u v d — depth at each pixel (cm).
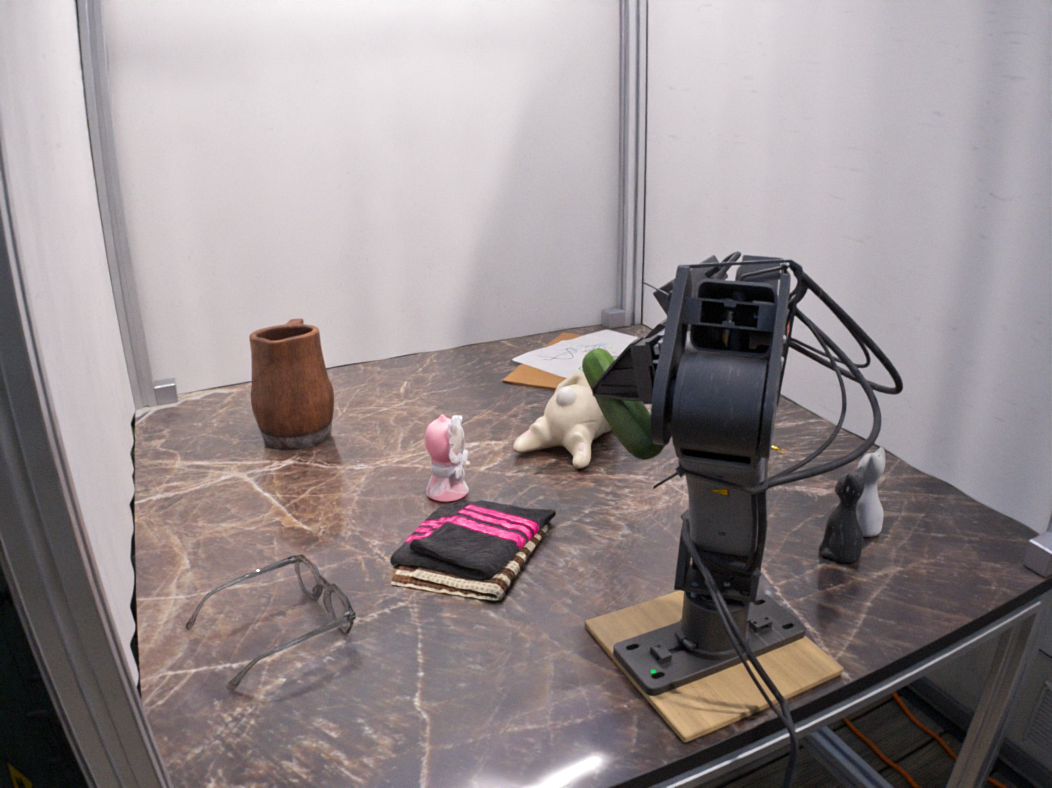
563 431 119.1
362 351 159.9
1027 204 89.6
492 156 156.8
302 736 69.6
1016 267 92.9
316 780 64.8
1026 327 93.1
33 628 39.8
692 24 142.9
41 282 66.9
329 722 71.3
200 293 142.9
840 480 90.9
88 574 40.6
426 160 151.4
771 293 58.1
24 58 66.2
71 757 123.5
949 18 93.7
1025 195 89.6
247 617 85.7
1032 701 143.7
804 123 123.1
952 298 103.0
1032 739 143.8
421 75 145.3
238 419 135.6
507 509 102.3
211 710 72.2
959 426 106.3
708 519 68.1
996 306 97.2
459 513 101.0
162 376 144.5
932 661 82.7
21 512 37.8
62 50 94.9
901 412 115.8
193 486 113.6
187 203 136.5
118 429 107.7
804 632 79.2
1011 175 91.1
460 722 71.5
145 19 122.3
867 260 116.5
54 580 40.4
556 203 166.1
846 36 110.5
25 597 39.1
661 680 73.4
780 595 87.8
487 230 161.9
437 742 69.2
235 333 148.1
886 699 173.8
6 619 107.4
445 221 157.3
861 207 115.3
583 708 72.9
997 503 101.5
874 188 112.4
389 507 107.9
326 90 139.7
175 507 108.0
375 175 148.5
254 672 77.5
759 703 71.2
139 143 129.1
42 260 67.3
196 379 147.6
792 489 109.8
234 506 108.3
